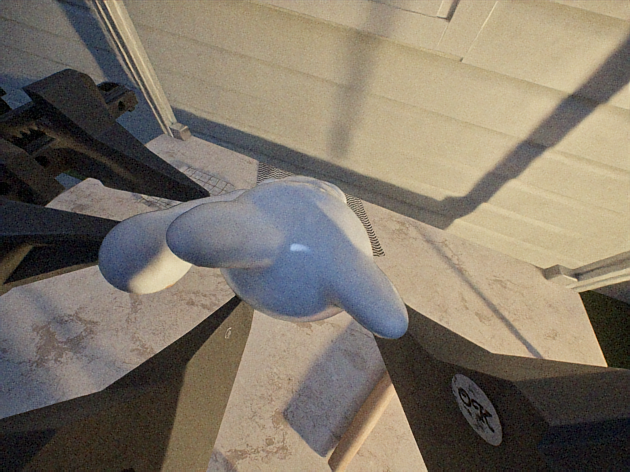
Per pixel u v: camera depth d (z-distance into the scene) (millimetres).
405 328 51
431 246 548
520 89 493
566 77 452
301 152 841
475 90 520
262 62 631
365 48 527
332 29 520
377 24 467
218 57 660
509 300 489
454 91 534
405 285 473
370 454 308
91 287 382
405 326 51
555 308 494
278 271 59
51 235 78
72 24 733
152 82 545
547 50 433
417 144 665
